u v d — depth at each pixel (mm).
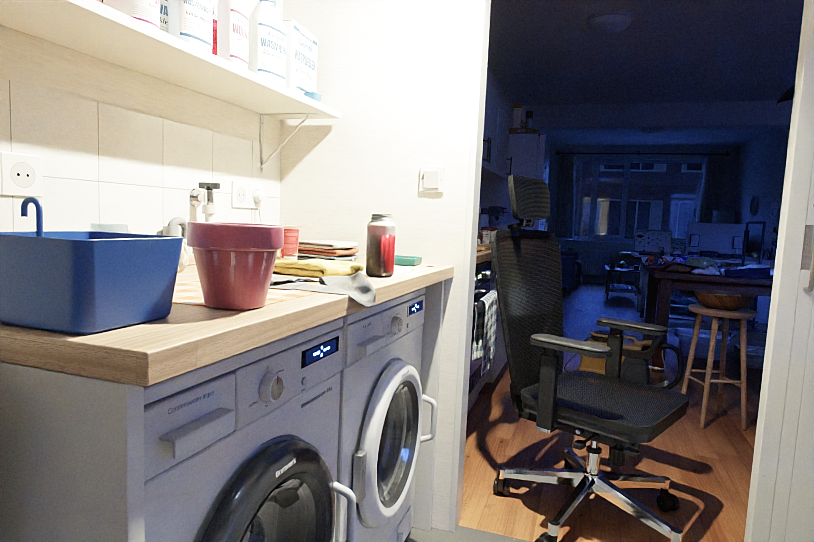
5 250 623
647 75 5472
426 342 1830
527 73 5598
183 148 1514
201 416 766
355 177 1895
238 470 882
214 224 774
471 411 3086
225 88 1488
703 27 4118
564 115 6972
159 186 1441
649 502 2150
